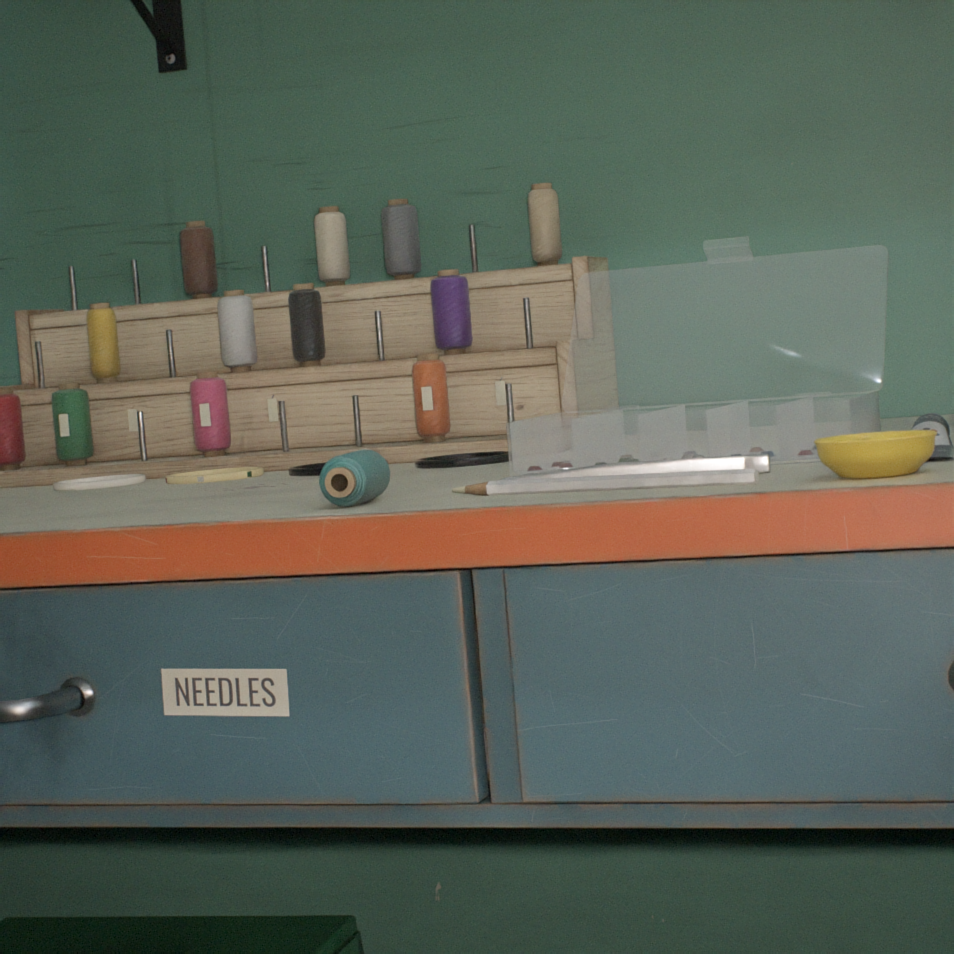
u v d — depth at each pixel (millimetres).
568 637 942
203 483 1298
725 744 922
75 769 1035
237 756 1004
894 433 936
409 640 968
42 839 1669
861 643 898
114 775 1028
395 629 970
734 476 929
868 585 894
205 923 1381
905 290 1400
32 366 1554
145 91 1576
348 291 1463
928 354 1399
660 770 933
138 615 1015
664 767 933
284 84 1538
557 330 1414
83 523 1028
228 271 1567
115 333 1492
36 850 1672
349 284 1464
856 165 1404
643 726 934
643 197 1455
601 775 943
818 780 910
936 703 889
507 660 966
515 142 1482
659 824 948
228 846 1613
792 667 909
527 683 951
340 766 986
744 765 920
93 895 1658
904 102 1389
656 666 929
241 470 1364
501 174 1488
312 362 1436
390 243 1465
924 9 1379
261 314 1487
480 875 1544
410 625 968
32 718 1004
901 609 890
